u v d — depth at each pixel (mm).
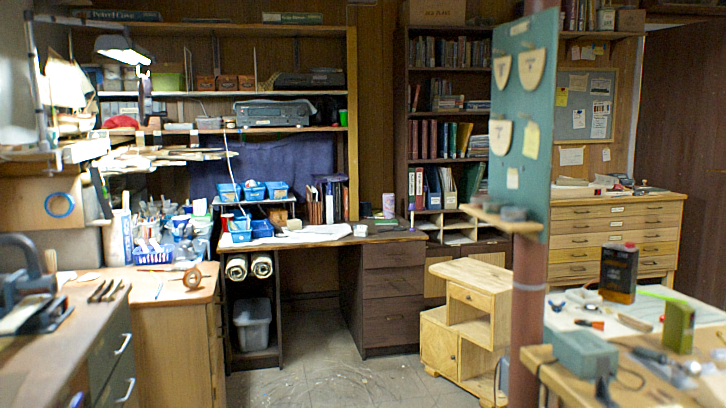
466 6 3661
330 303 3820
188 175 3462
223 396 2218
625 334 1539
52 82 2243
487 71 3565
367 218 3410
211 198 3366
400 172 3555
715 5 3856
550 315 1687
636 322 1590
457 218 3875
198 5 3304
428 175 3762
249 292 3693
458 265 2823
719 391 1110
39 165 2078
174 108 3372
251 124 3139
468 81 3735
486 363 2749
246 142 3385
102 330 1409
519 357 1499
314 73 3163
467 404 2568
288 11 3422
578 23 3581
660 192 3543
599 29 3678
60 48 2993
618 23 3671
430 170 3749
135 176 3048
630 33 3672
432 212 3535
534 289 1451
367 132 3670
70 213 2085
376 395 2659
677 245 3548
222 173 3392
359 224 3250
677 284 3849
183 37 3311
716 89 3465
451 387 2727
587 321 1607
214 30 3096
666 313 1406
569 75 3899
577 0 3545
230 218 3035
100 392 1415
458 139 3648
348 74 3176
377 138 3692
